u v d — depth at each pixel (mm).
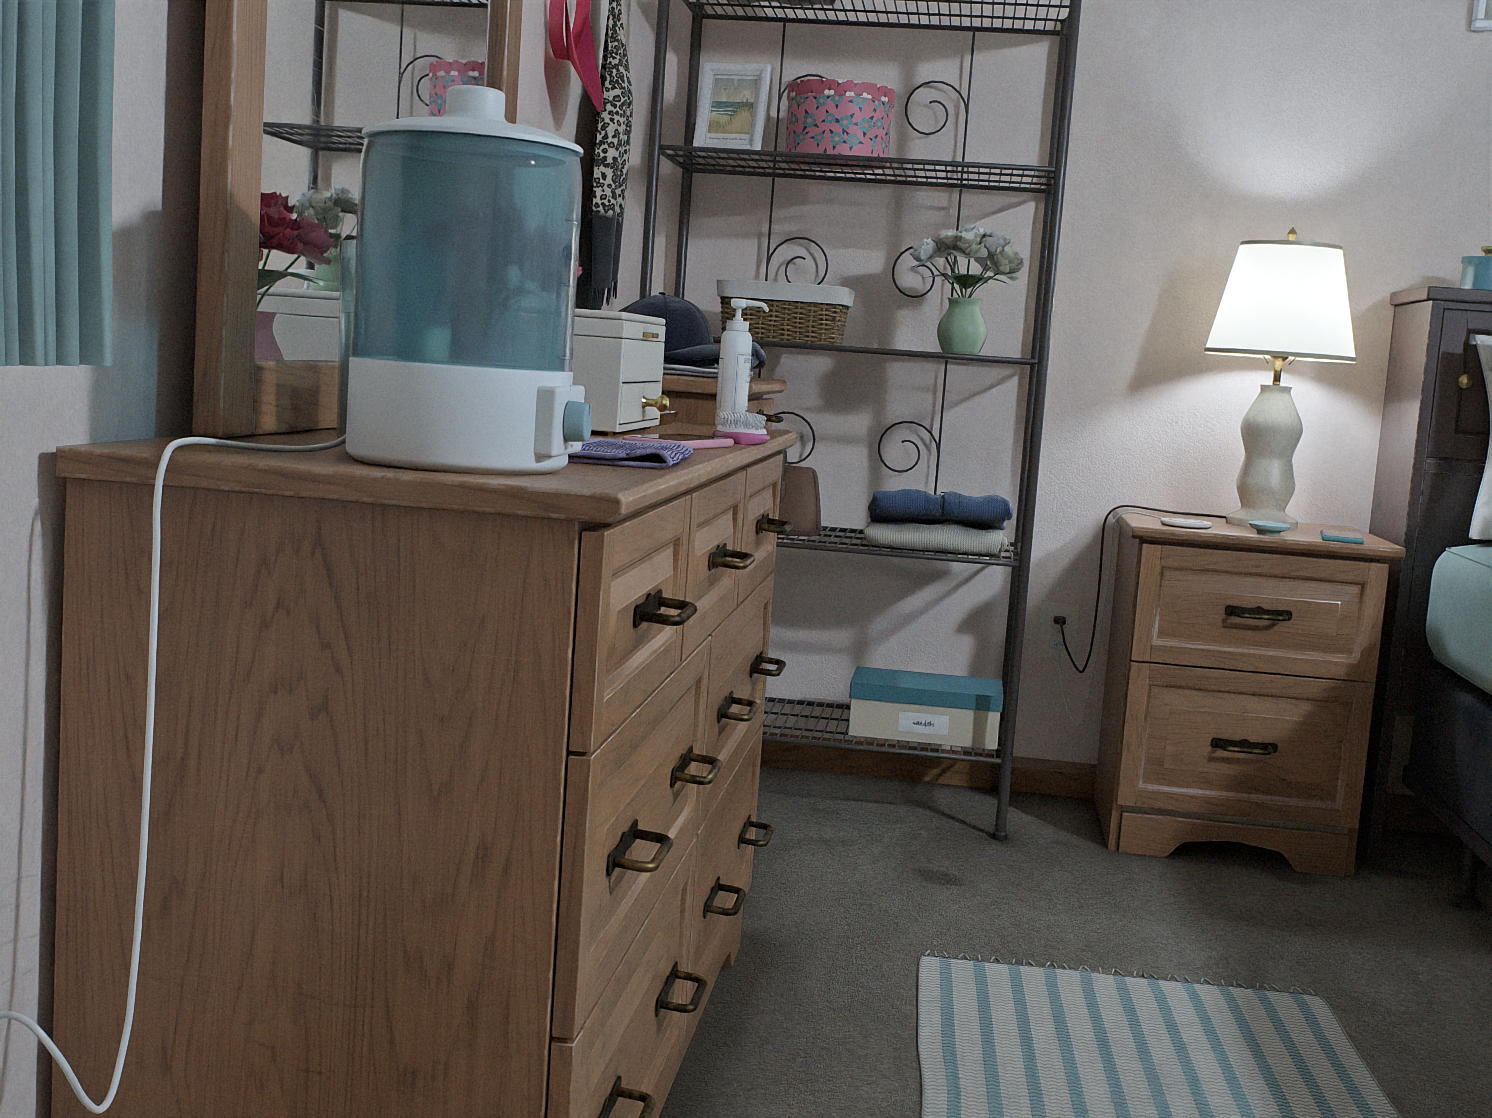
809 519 3441
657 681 1611
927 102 3607
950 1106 2106
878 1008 2418
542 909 1348
